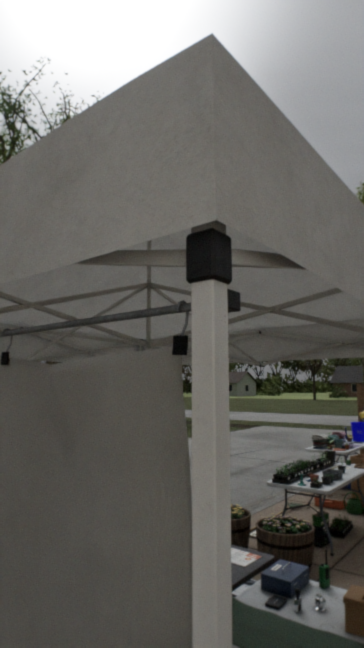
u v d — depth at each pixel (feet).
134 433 1.905
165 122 1.772
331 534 17.330
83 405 2.145
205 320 1.585
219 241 1.615
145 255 1.902
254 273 8.647
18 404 2.668
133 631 1.815
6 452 2.653
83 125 2.144
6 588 2.502
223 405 1.564
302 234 2.176
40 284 8.655
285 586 7.408
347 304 8.597
